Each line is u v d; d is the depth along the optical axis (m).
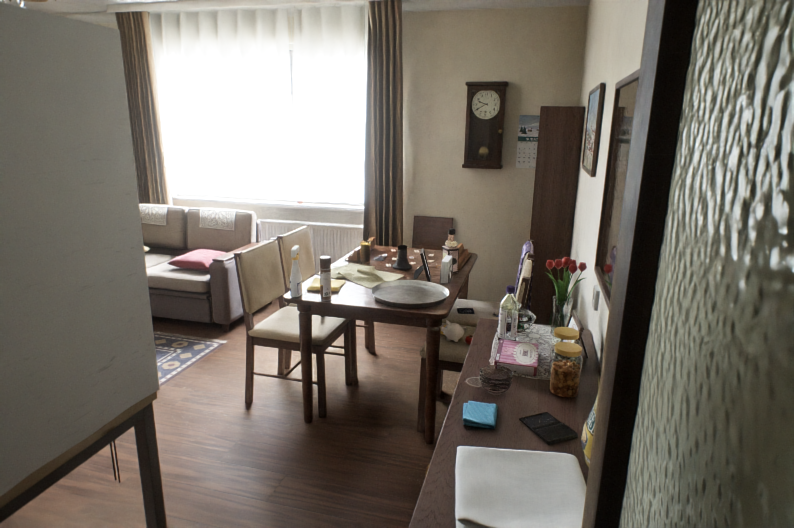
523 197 4.394
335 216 4.877
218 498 2.307
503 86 4.105
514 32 4.106
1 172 1.063
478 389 1.618
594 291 2.003
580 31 3.986
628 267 0.511
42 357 1.188
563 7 3.977
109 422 1.406
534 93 4.176
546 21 4.030
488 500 1.106
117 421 1.434
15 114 1.080
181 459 2.569
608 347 0.616
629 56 1.727
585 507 0.694
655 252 0.486
